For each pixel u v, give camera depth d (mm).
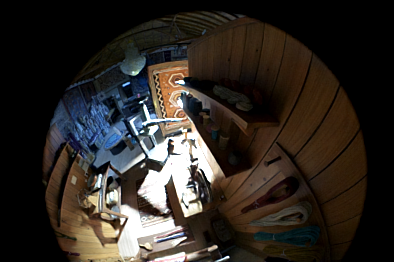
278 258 360
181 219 1651
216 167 1170
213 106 710
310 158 201
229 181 942
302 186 244
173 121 1427
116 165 2247
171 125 2597
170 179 2081
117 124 3840
